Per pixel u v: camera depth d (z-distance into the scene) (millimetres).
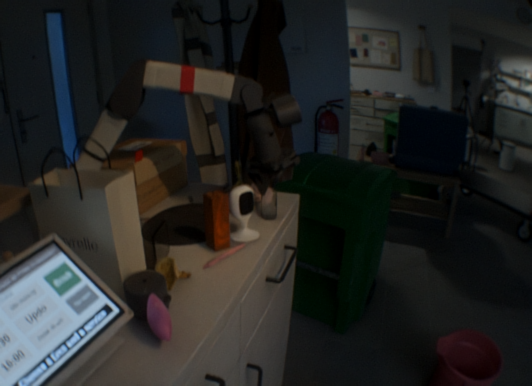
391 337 1700
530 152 5146
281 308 1086
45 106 2556
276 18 1181
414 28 3204
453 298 1868
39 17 2252
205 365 601
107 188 568
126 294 616
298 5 2134
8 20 2027
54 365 467
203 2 2430
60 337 497
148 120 3170
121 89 706
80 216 611
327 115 2307
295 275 1902
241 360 794
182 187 1163
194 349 554
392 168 2517
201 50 1323
